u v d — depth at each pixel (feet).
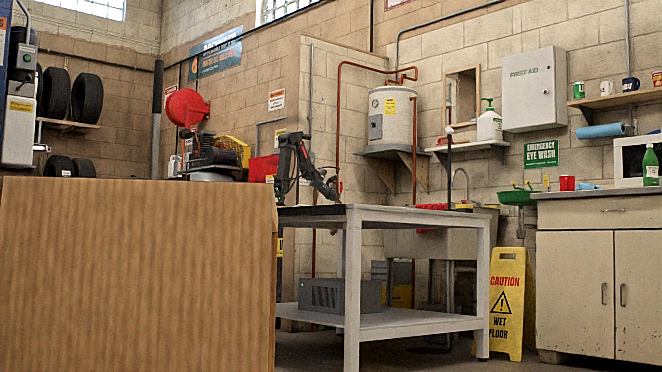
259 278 1.403
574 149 12.697
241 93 22.382
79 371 1.339
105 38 26.285
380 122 15.084
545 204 11.163
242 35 22.398
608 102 11.860
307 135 13.676
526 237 13.370
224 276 1.398
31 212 1.391
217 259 1.404
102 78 26.110
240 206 1.429
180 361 1.359
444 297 14.889
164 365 1.355
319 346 12.474
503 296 11.678
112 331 1.359
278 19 20.761
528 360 11.250
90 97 23.628
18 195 1.396
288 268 14.583
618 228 10.128
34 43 11.451
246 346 1.375
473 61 14.797
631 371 10.249
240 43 22.694
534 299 11.859
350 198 15.741
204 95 24.401
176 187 1.425
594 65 12.501
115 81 26.468
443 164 15.052
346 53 15.949
